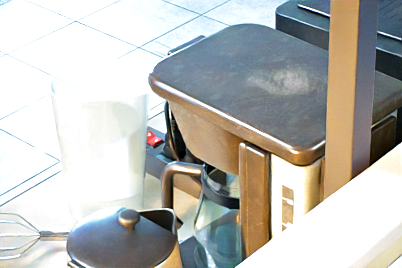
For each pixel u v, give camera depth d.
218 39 1.306
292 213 1.165
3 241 1.518
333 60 0.945
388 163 0.996
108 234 1.152
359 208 0.940
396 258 0.958
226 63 1.256
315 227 0.919
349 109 0.957
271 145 1.126
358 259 0.890
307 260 0.883
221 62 1.258
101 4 4.197
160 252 1.131
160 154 1.619
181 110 1.240
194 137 1.259
